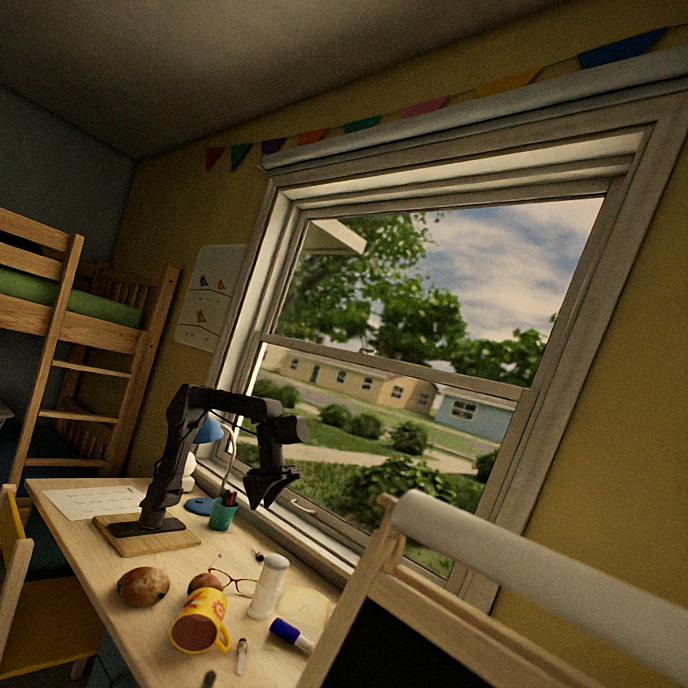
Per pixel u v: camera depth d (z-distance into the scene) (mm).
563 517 822
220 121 1901
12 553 876
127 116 2097
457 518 605
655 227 793
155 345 2027
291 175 1545
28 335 2532
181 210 2136
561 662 539
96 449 2264
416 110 1202
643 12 859
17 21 1585
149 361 2030
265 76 1515
